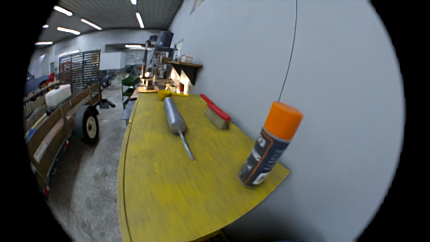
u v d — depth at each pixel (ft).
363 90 0.273
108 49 13.854
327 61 0.559
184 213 0.440
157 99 1.956
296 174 0.852
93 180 1.957
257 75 1.335
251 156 0.670
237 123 1.713
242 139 1.329
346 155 0.409
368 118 0.236
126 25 11.772
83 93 2.911
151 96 2.039
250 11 1.225
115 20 8.318
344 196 0.271
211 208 0.507
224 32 1.866
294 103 0.936
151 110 1.502
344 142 0.452
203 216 0.446
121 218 0.250
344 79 0.441
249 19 1.284
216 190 0.644
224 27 1.850
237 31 1.555
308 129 0.801
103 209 1.299
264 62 1.215
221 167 0.860
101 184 2.085
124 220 0.250
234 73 1.722
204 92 2.674
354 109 0.377
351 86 0.386
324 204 0.438
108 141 4.194
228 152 1.059
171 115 1.186
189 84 3.654
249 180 0.669
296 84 0.898
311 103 0.772
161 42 5.929
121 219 0.244
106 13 5.189
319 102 0.698
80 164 2.004
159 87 5.515
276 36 0.990
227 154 1.028
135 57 25.544
